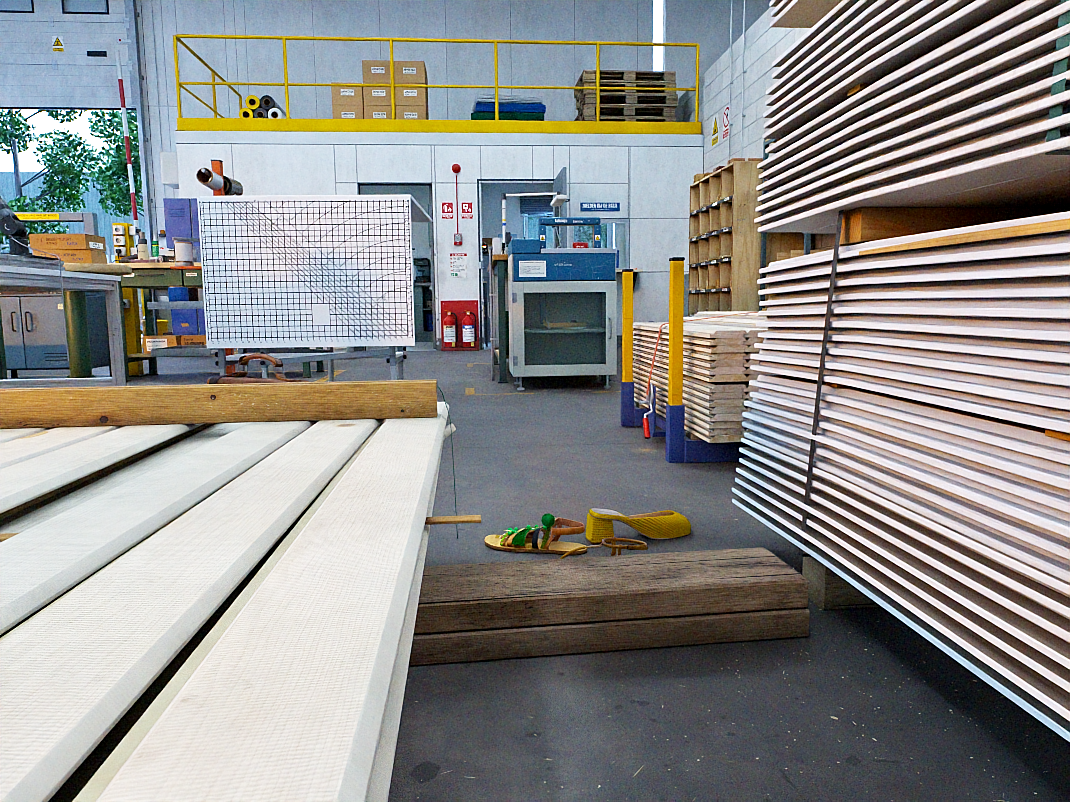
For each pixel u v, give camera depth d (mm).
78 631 447
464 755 918
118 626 454
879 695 1047
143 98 11310
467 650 1153
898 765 888
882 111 1131
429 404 1317
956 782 856
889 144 1116
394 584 518
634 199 9437
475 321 9339
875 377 1196
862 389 1290
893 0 1144
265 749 324
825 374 1350
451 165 9199
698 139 9416
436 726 982
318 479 852
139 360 6030
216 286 3203
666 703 1032
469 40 9072
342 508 719
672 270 2522
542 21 11665
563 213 8412
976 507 941
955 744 929
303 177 9069
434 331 9596
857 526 1219
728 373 2394
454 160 9195
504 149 9230
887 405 1167
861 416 1227
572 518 1933
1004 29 902
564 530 1641
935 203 1234
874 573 1140
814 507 1337
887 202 1218
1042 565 814
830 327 1369
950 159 971
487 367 6719
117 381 3634
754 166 6388
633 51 11835
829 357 1349
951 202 1226
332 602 487
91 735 347
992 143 886
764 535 1773
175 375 6278
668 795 839
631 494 2170
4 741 333
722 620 1204
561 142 9278
